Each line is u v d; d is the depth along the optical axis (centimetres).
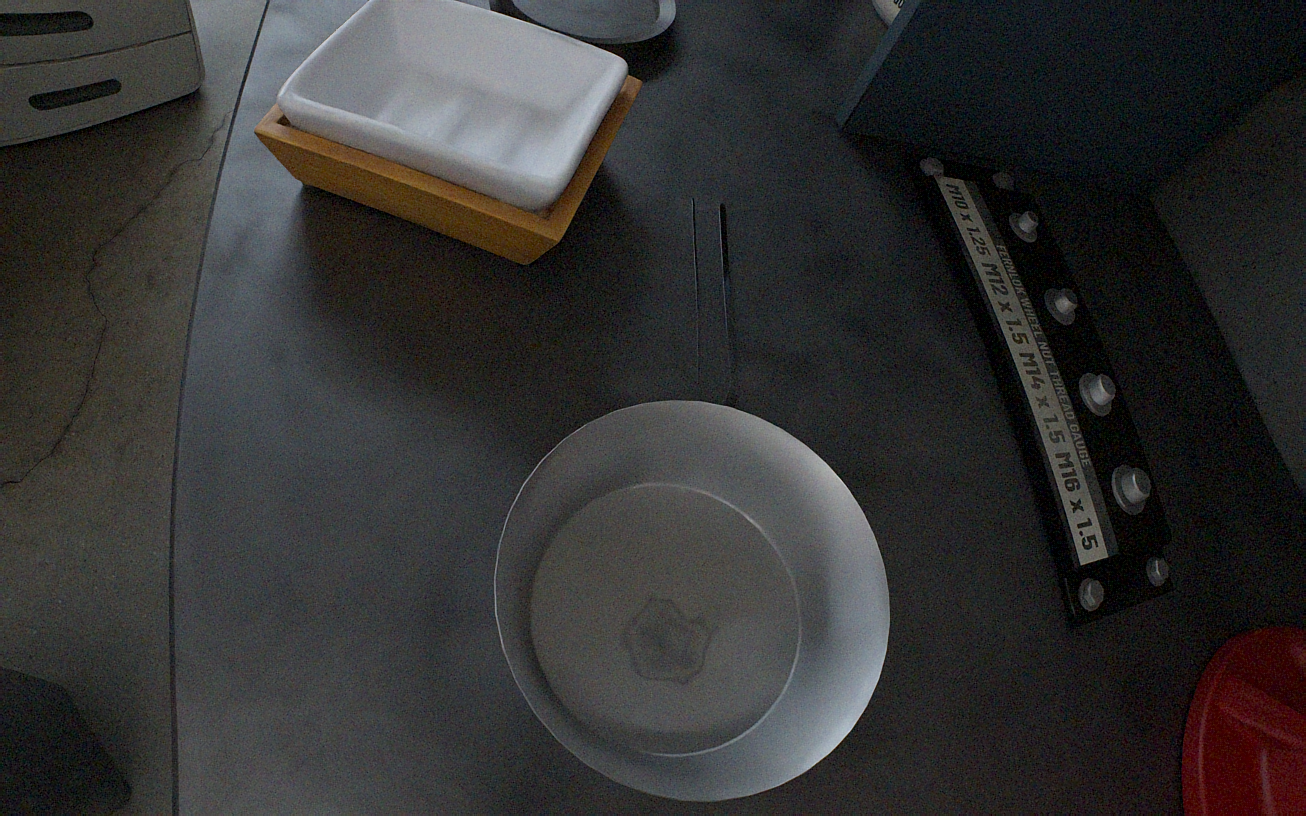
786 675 23.7
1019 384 31.3
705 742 22.0
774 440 23.7
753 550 25.4
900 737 23.9
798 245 32.9
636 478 25.0
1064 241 40.0
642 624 23.2
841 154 36.9
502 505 24.1
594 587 23.4
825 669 22.5
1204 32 32.4
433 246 27.8
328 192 27.6
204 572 20.3
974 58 33.4
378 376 24.9
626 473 24.6
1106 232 42.4
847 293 32.4
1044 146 40.4
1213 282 43.3
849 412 29.5
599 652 22.5
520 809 19.9
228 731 18.4
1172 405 36.7
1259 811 25.0
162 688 88.8
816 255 32.9
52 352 104.6
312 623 20.7
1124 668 27.7
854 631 22.4
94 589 91.5
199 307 24.0
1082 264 39.6
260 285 25.1
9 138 116.9
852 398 29.9
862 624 22.2
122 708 85.8
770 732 21.7
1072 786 24.5
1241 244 41.0
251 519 21.5
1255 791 25.4
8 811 56.3
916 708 24.5
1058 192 42.5
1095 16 30.8
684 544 24.9
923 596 26.7
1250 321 40.8
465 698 21.0
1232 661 28.3
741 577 24.9
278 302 25.0
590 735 20.4
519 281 28.1
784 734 21.1
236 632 19.8
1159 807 25.0
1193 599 30.7
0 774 58.6
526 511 20.6
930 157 37.6
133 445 102.9
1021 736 25.0
